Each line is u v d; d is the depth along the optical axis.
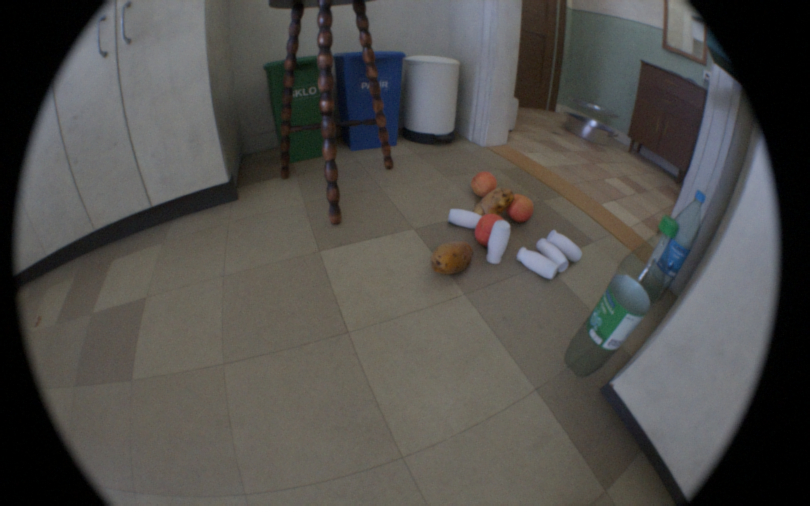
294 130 0.891
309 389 0.433
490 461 0.339
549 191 0.996
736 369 0.117
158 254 0.679
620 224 0.840
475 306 0.579
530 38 1.919
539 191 0.988
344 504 0.288
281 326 0.529
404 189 0.949
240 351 0.476
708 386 0.153
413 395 0.433
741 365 0.111
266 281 0.619
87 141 0.446
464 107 1.370
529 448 0.347
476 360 0.482
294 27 0.634
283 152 0.940
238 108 1.113
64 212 0.490
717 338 0.151
